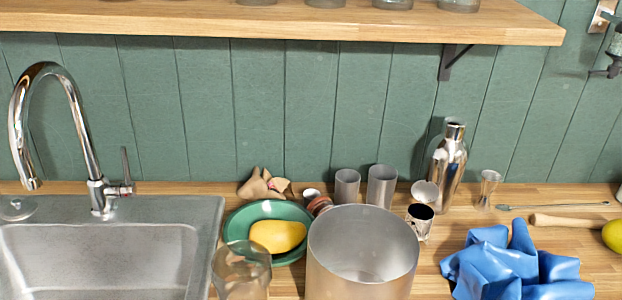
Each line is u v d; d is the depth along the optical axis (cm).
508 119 99.3
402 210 98.2
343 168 103.9
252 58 88.2
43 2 66.9
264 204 90.6
